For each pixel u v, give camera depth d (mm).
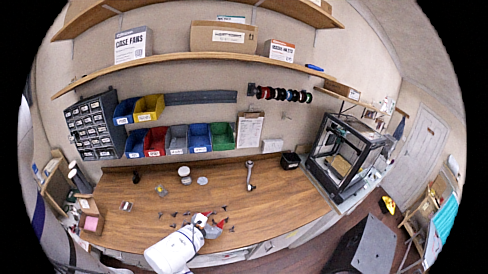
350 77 802
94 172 609
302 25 516
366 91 949
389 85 1041
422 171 829
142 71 460
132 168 701
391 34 411
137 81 475
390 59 779
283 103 786
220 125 737
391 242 509
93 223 322
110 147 553
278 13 459
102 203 452
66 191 428
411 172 1106
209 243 463
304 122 923
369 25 505
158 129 635
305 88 764
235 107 718
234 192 717
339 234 1193
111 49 321
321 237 1202
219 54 373
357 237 819
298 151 1053
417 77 618
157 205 568
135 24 308
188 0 330
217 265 944
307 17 423
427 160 725
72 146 432
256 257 946
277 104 779
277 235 517
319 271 839
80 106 292
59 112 271
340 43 612
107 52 317
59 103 248
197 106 653
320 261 941
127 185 616
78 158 494
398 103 1336
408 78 915
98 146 431
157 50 433
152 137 639
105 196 497
